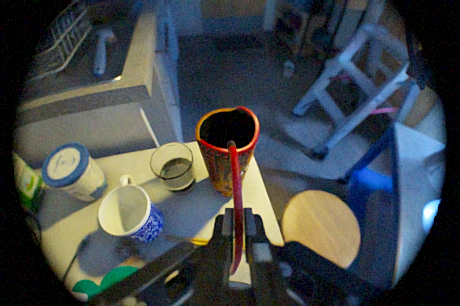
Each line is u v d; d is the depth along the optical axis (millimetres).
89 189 347
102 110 375
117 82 357
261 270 78
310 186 1210
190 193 403
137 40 468
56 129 380
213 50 2232
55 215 360
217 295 66
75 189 320
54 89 344
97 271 305
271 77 1916
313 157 1344
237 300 69
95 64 369
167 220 368
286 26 2473
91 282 201
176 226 362
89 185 342
